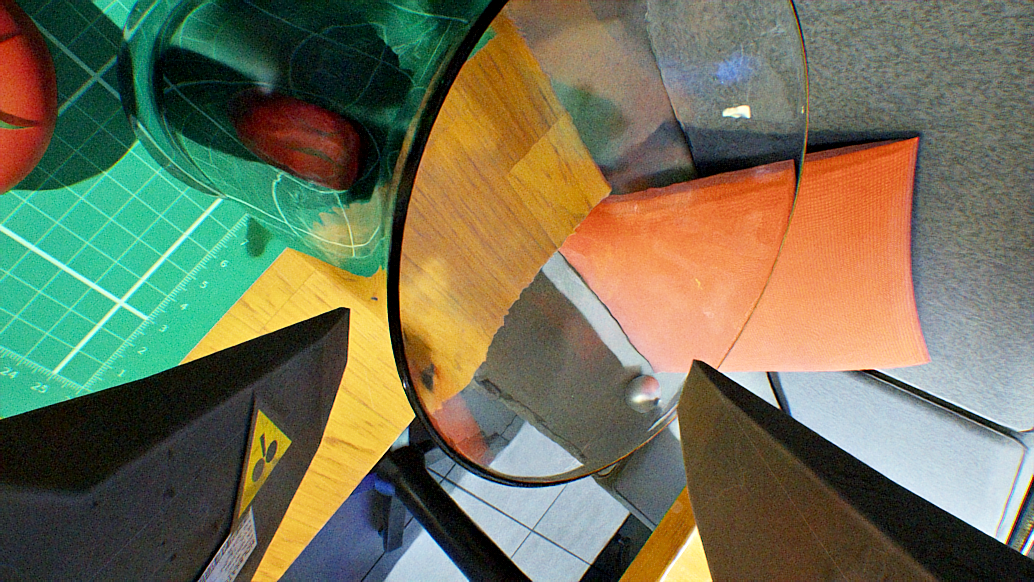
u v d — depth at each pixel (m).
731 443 0.084
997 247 0.564
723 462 0.086
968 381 0.780
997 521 1.096
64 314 0.192
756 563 0.076
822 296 0.644
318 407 0.088
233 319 0.231
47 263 0.184
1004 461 0.888
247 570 0.075
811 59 0.535
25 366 0.190
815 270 0.616
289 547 0.287
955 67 0.449
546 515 1.816
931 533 0.058
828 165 0.553
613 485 1.088
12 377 0.189
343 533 1.334
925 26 0.439
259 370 0.070
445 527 1.106
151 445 0.052
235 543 0.070
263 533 0.078
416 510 1.163
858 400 1.062
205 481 0.061
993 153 0.486
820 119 0.587
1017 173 0.486
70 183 0.181
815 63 0.536
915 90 0.489
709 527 0.088
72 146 0.178
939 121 0.497
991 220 0.543
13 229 0.176
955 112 0.480
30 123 0.139
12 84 0.132
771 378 1.326
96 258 0.192
